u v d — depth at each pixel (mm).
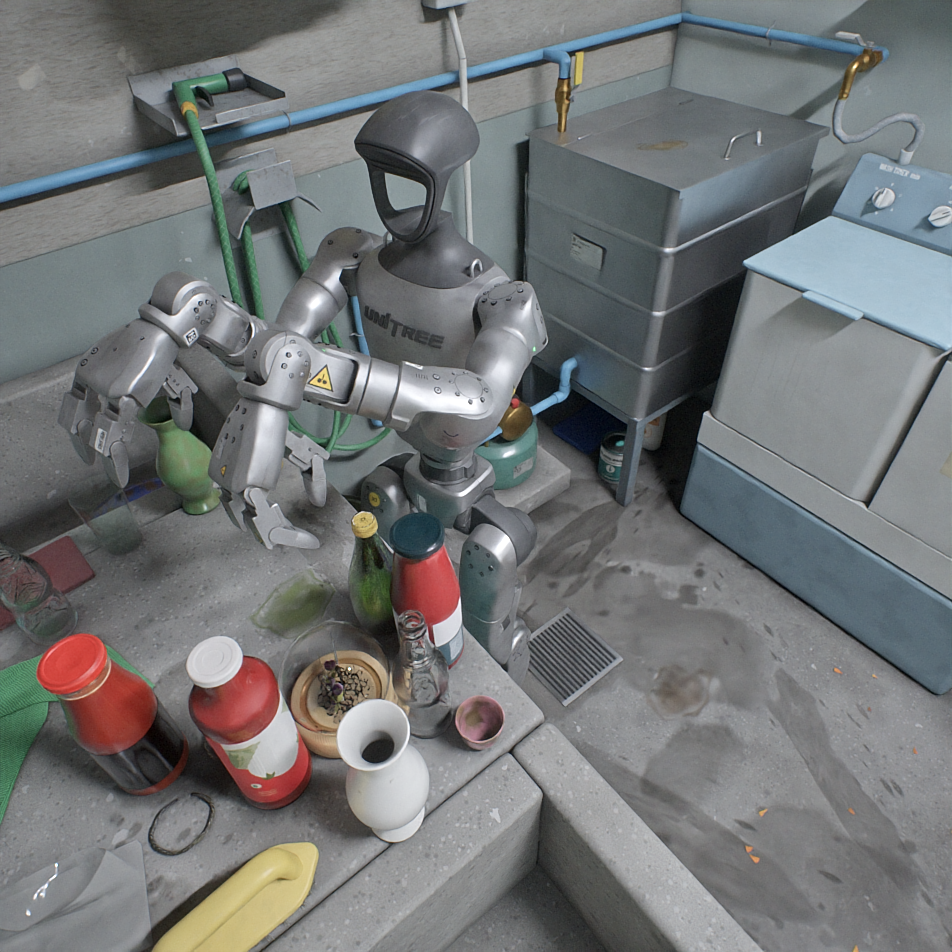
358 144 760
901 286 1394
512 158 1774
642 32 1823
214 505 1038
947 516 1392
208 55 1228
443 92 1555
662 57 1916
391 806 621
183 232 1362
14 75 1078
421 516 709
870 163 1570
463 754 757
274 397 609
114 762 669
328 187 1501
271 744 635
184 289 684
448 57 1517
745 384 1645
